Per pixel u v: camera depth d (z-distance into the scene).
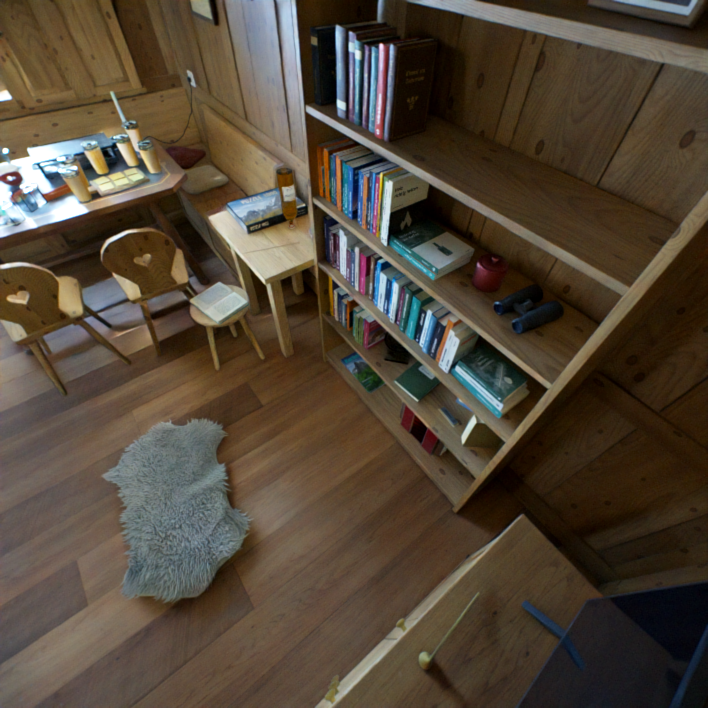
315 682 1.368
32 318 1.766
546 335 1.007
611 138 0.823
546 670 0.757
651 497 1.183
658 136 0.758
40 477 1.822
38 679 1.357
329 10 1.061
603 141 0.838
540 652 0.845
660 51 0.484
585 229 0.766
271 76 1.840
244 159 2.497
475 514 1.753
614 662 0.599
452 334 1.182
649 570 1.323
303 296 2.679
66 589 1.533
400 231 1.227
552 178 0.905
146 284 1.964
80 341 2.374
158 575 1.532
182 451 1.859
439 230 1.235
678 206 0.785
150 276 1.938
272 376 2.231
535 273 1.143
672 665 0.495
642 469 1.162
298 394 2.154
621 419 1.140
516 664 0.831
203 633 1.451
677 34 0.499
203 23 2.169
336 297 1.798
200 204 2.583
